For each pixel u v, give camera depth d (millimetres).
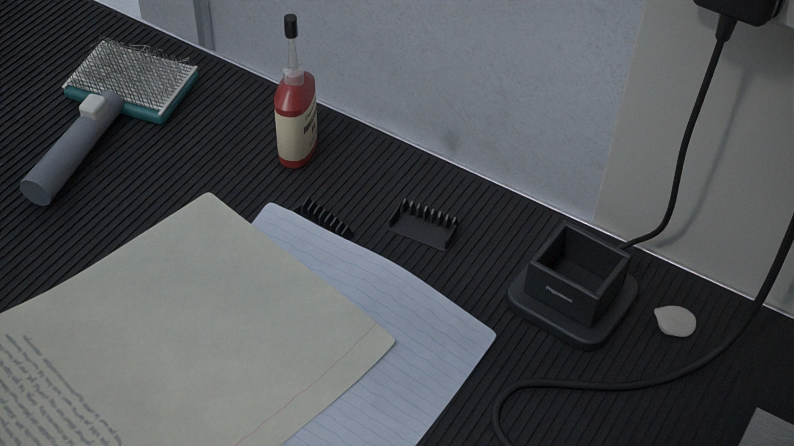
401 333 751
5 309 769
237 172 864
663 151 754
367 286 767
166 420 708
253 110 915
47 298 770
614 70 897
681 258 812
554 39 910
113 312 766
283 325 762
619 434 714
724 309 788
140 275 791
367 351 744
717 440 715
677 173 690
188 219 828
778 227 742
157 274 792
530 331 770
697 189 759
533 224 836
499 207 847
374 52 1042
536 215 842
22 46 959
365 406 722
